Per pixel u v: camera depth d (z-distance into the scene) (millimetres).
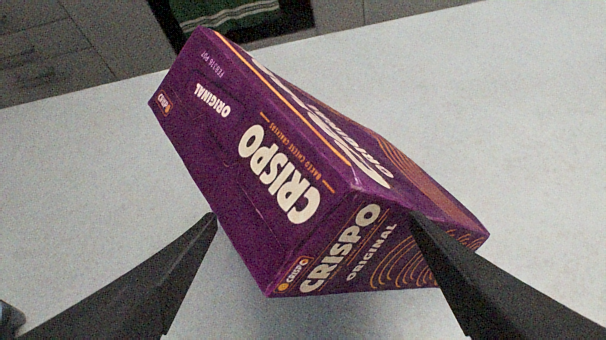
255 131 188
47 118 740
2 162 701
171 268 128
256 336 459
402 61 641
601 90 542
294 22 1613
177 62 244
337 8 1580
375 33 688
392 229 189
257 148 184
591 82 552
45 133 718
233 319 474
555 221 461
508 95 567
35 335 90
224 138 200
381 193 166
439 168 527
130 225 575
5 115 771
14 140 726
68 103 751
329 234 158
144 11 1498
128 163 639
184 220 561
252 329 464
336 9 1584
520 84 573
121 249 556
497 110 557
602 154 493
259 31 1631
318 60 680
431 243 149
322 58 680
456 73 607
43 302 535
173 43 1632
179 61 243
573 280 424
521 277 436
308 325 454
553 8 640
